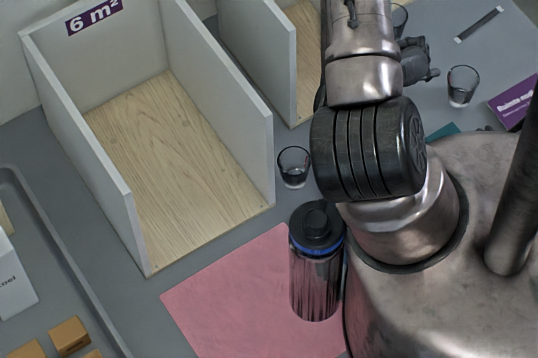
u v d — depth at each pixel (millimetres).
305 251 1413
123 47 1704
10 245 1469
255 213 1681
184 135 1752
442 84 1809
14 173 1683
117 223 1606
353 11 1253
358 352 1440
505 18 1878
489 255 1323
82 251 1658
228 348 1579
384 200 1272
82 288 1593
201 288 1626
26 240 1664
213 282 1631
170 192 1700
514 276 1337
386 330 1337
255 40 1698
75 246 1662
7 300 1556
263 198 1693
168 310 1609
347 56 1251
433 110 1784
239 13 1701
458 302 1321
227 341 1584
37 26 1559
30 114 1783
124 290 1626
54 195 1707
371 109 1228
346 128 1224
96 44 1660
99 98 1766
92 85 1730
